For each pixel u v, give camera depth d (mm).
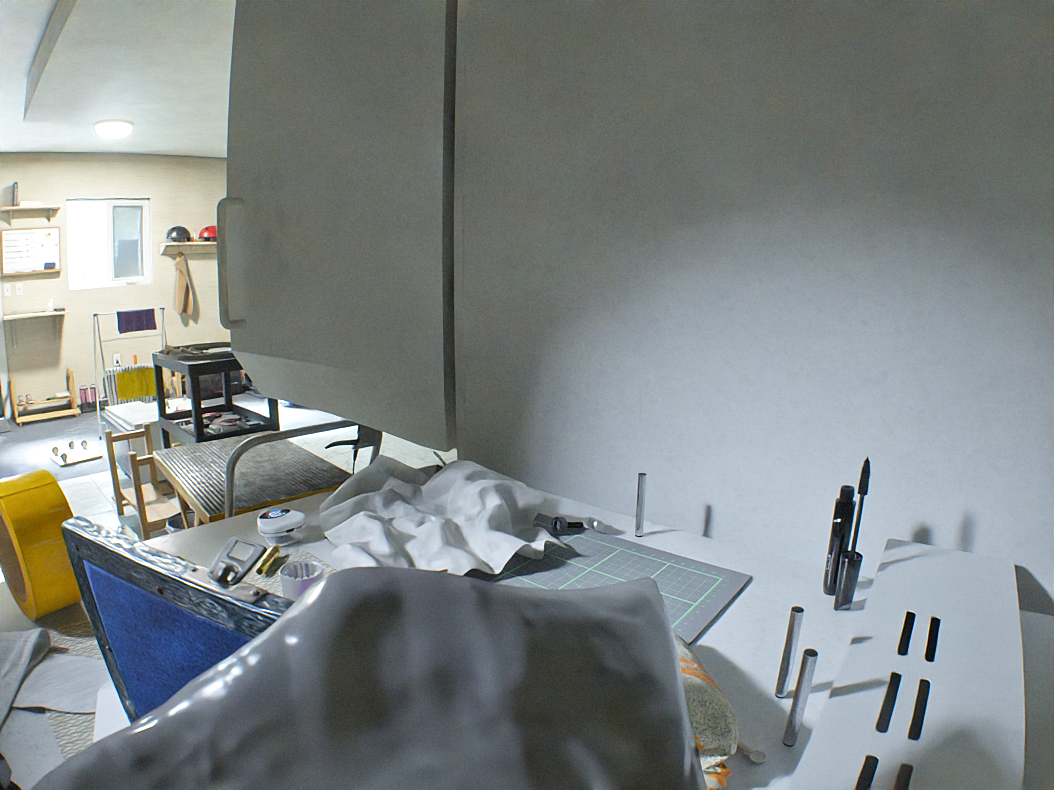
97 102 3429
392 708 122
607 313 661
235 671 122
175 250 5721
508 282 745
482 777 113
